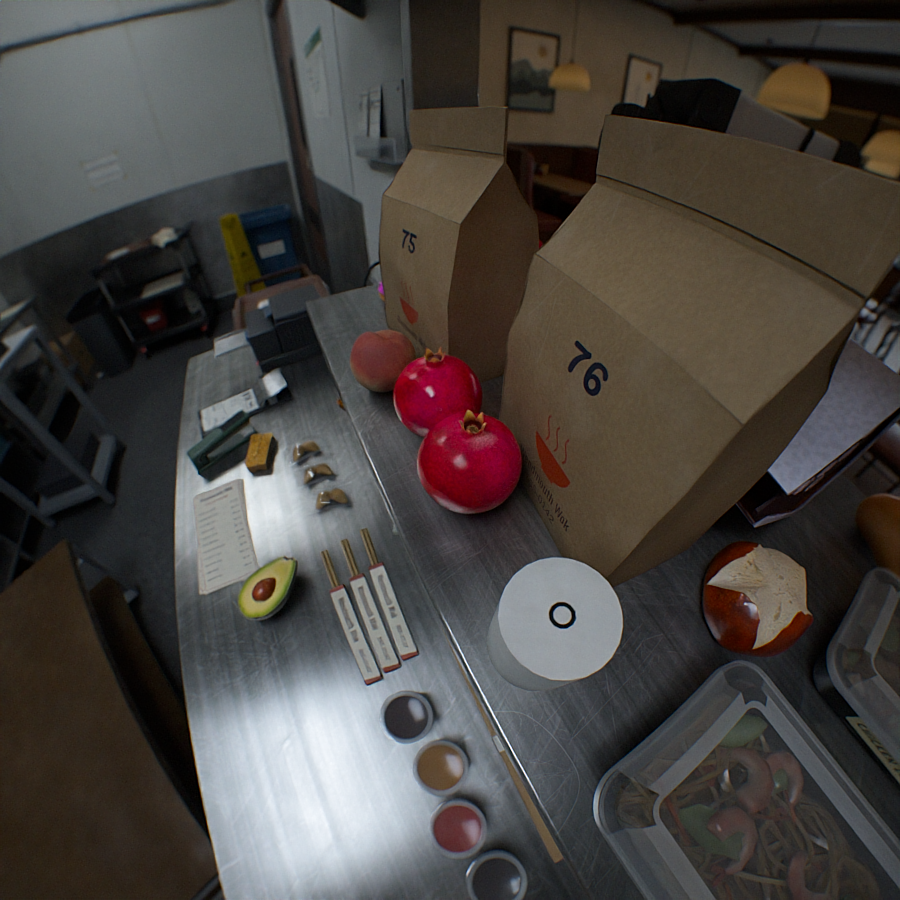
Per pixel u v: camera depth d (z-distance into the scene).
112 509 1.575
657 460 0.182
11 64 1.076
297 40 0.981
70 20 1.091
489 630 0.256
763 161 0.113
